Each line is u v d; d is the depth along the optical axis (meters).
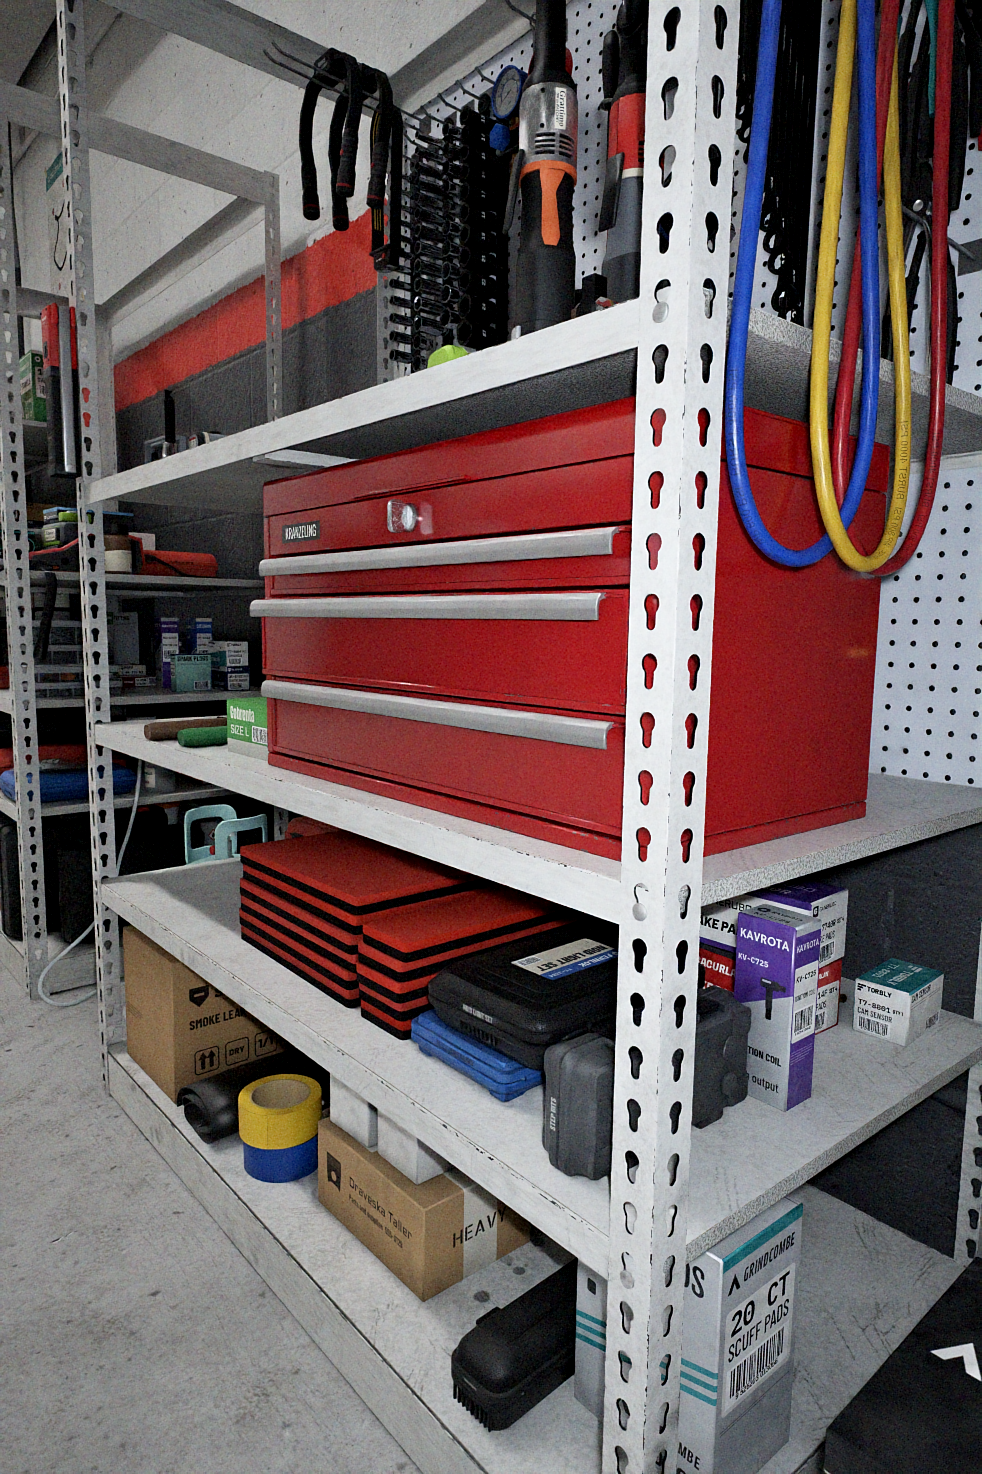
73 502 3.692
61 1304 1.093
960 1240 1.077
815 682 0.770
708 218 0.873
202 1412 0.947
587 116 1.405
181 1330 1.055
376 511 0.891
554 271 0.744
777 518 0.710
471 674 0.779
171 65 2.692
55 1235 1.214
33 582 2.106
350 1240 1.102
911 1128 1.189
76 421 1.432
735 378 0.579
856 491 0.667
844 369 0.661
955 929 1.128
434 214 1.632
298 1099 1.291
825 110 1.112
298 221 2.203
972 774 1.034
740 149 1.203
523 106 0.741
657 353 0.648
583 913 1.139
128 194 3.016
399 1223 1.027
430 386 0.752
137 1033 1.514
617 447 0.652
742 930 0.861
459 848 0.765
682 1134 0.636
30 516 3.328
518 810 0.759
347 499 0.929
